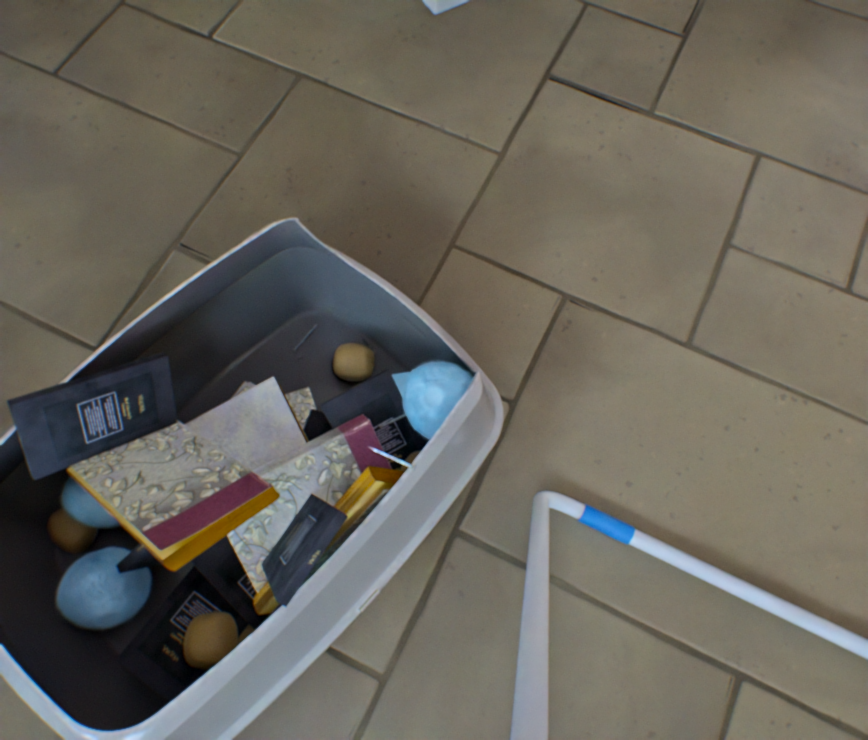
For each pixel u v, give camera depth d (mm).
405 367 744
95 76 935
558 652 658
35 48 954
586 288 814
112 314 794
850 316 803
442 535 700
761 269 827
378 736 628
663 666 654
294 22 979
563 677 649
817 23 989
